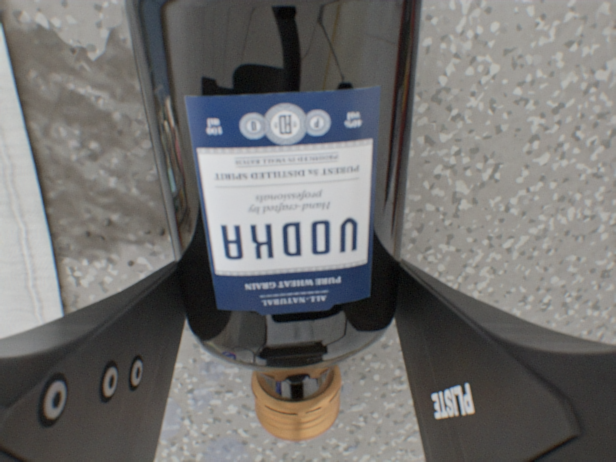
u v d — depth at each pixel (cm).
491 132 15.1
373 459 20.8
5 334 16.3
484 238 16.7
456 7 13.5
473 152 15.4
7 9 12.5
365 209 11.0
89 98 13.6
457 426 9.7
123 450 9.7
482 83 14.5
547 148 15.5
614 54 14.4
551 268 17.5
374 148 10.3
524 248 17.0
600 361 5.4
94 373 8.2
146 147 14.4
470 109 14.8
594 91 14.9
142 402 10.7
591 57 14.4
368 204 11.0
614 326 18.9
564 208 16.5
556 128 15.3
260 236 10.9
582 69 14.6
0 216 14.6
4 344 7.2
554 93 14.8
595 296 18.2
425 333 11.6
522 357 7.2
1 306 15.9
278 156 10.0
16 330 16.3
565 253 17.3
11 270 15.4
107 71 13.3
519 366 7.1
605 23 14.0
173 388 18.2
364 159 10.4
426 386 11.7
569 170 15.9
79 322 8.7
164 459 19.7
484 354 8.3
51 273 15.6
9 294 15.7
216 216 10.7
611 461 5.3
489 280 17.4
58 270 15.8
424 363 11.8
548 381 6.5
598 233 17.0
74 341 7.6
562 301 18.2
